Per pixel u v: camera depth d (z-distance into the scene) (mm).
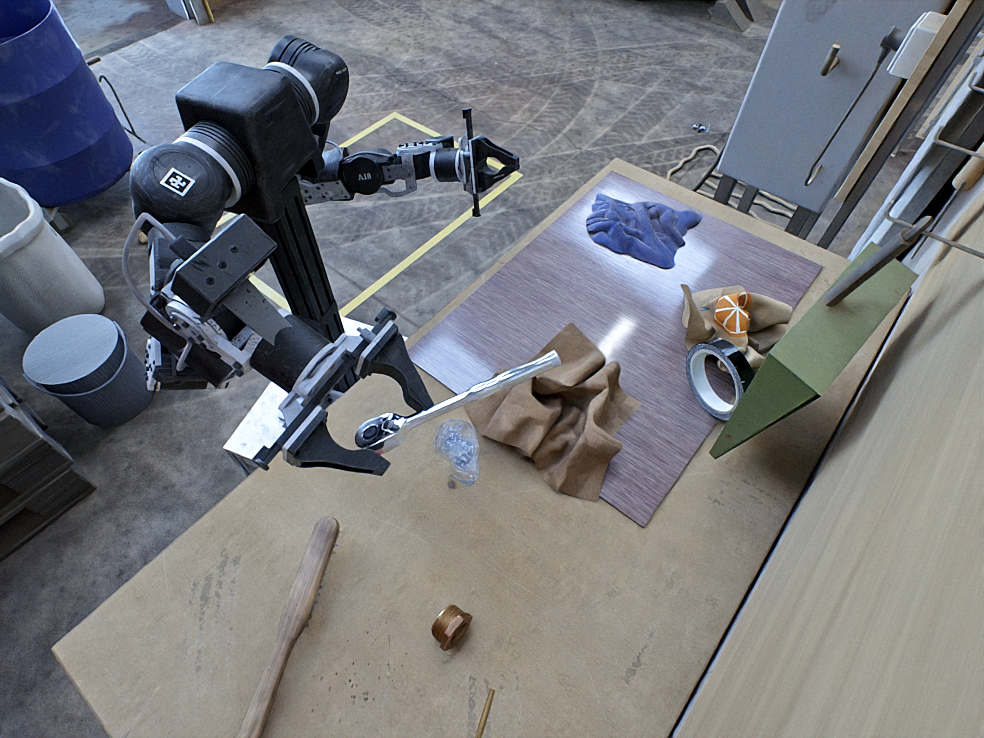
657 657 642
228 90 715
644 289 965
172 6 3590
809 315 609
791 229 1574
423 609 676
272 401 1355
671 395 841
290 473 781
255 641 658
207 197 670
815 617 377
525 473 775
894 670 252
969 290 539
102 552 1624
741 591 682
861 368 868
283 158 777
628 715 610
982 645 210
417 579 696
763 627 467
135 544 1636
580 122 2851
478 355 889
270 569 705
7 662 1462
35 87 2009
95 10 3675
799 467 775
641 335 907
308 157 829
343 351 468
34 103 2032
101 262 2315
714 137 2760
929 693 220
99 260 2322
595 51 3269
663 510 742
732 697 429
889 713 236
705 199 1106
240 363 449
